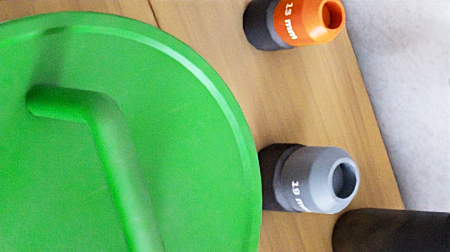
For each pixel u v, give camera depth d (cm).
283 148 45.5
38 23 25.5
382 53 54.7
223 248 30.0
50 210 25.4
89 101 23.3
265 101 47.2
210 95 30.1
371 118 53.9
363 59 56.0
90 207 26.4
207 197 29.7
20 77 25.1
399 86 54.8
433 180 56.0
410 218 46.9
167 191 28.5
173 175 28.7
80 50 26.6
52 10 38.3
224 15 45.5
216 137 30.2
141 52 28.2
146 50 28.3
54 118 25.8
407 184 57.7
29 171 25.1
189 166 29.2
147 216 23.7
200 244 29.3
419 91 53.8
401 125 56.0
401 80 54.5
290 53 49.0
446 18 50.2
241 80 46.0
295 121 48.8
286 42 45.1
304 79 49.6
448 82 52.0
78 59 26.5
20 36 25.1
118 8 40.7
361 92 53.4
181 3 43.5
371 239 47.7
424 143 55.3
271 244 46.6
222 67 45.1
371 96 56.8
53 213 25.5
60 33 26.1
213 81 30.1
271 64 47.8
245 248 30.6
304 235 48.5
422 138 55.2
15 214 24.7
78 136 26.3
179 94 29.2
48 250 25.3
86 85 26.6
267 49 46.7
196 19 44.1
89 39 26.8
